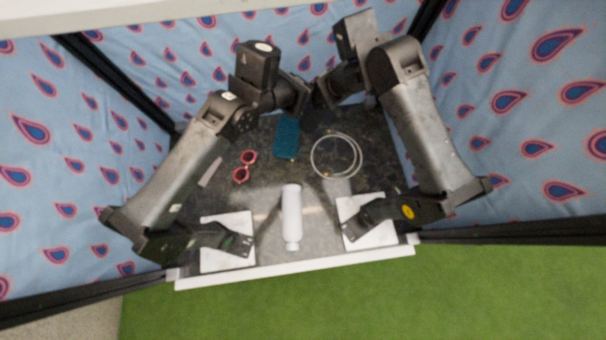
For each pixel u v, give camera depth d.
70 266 0.438
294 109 0.474
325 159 0.837
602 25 0.276
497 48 0.411
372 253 0.723
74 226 0.457
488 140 0.455
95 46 0.527
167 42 0.548
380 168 0.821
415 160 0.327
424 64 0.299
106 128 0.574
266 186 0.805
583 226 0.293
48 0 0.150
